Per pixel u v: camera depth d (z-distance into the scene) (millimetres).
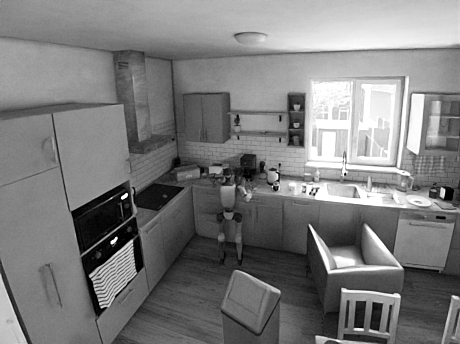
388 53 2704
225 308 1569
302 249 2813
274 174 3006
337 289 1793
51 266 1286
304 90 3064
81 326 1495
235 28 1591
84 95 2146
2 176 1089
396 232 2458
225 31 1679
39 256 1256
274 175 3007
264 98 3238
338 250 2325
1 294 1019
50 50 1816
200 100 3149
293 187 2844
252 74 3228
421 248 2402
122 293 1894
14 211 1139
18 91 1600
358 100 2986
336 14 1273
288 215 2788
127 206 1948
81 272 1523
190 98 3187
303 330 1948
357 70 2837
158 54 2874
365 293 1451
